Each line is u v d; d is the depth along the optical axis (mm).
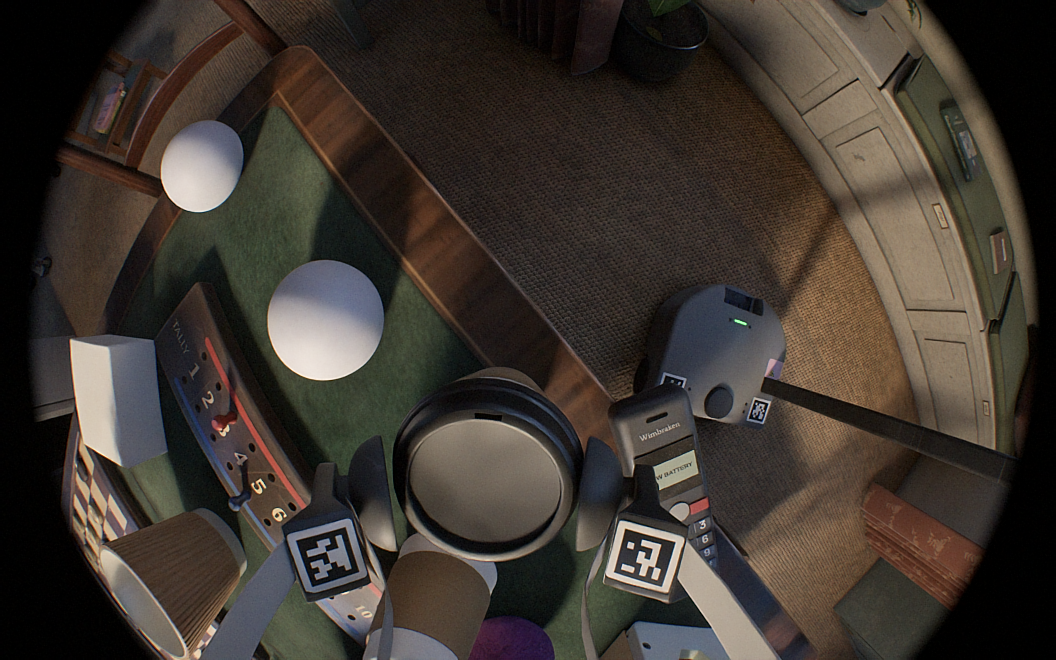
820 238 937
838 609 993
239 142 182
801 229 934
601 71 900
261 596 51
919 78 427
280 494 196
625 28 709
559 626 223
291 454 201
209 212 202
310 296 153
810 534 994
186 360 189
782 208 930
